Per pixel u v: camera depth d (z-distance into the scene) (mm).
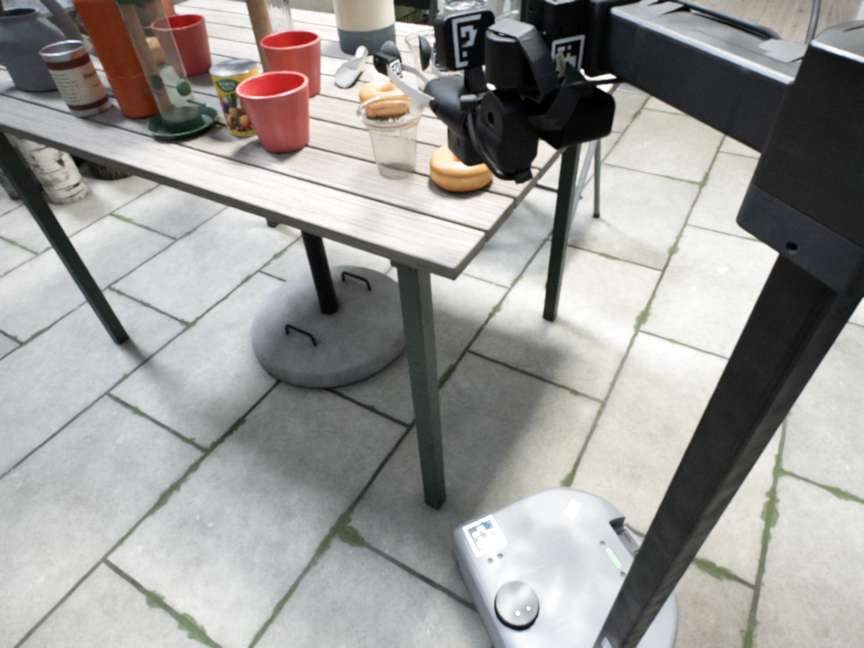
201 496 1281
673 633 886
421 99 583
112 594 1131
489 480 1275
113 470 1343
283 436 1391
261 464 1335
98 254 2002
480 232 708
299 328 1565
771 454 1288
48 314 1775
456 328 1639
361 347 1510
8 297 1848
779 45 344
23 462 1373
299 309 1621
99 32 916
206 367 1574
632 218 2002
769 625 1032
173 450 1377
